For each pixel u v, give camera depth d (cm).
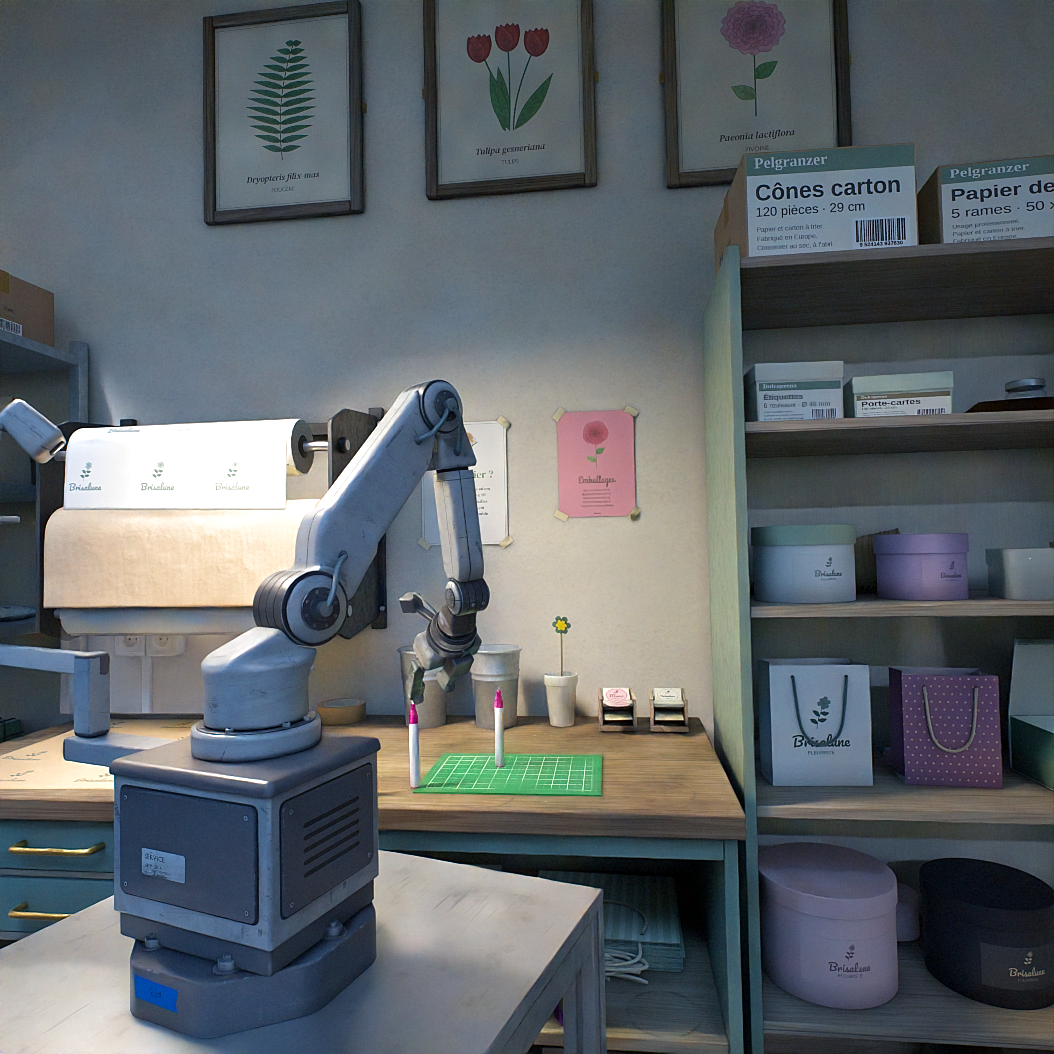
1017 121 163.6
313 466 182.0
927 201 133.9
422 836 112.7
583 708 171.9
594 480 172.8
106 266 190.8
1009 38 164.3
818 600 129.6
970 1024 121.6
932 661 158.0
